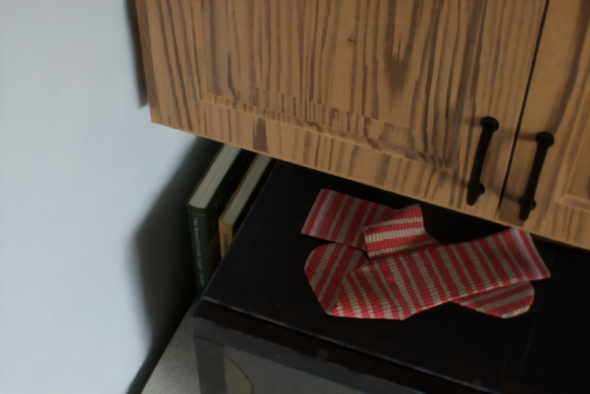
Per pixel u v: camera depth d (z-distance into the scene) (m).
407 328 1.239
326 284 1.279
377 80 1.038
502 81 0.973
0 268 1.041
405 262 1.298
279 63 1.074
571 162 1.019
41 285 1.146
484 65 0.968
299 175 1.416
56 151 1.090
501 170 1.060
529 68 0.949
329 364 1.208
